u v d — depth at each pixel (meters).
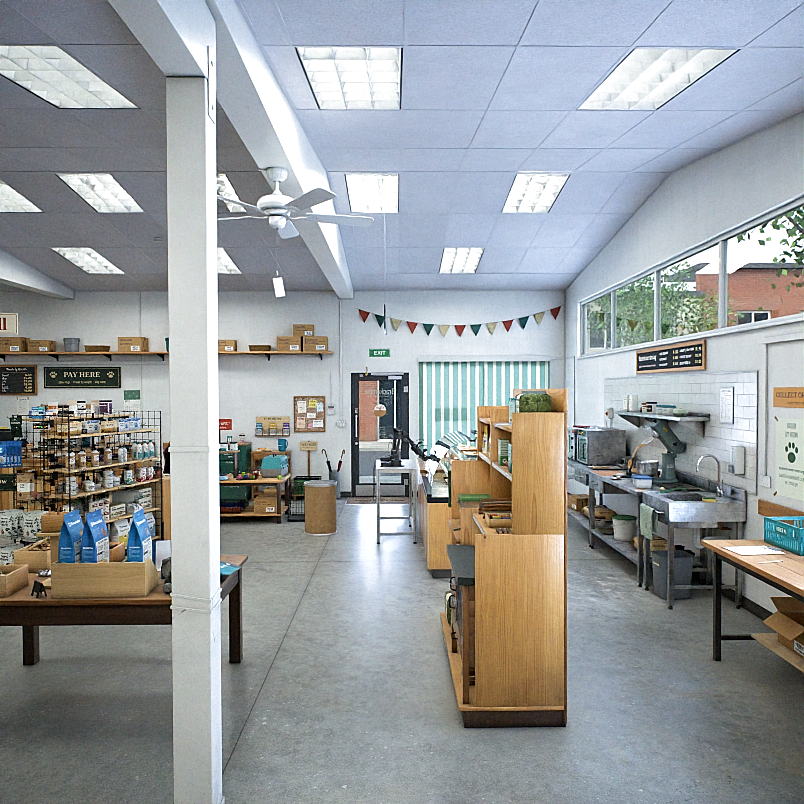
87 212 8.149
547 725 3.682
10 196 7.744
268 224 8.563
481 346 11.619
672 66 4.028
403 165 6.779
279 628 5.229
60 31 3.403
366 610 5.649
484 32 3.426
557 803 3.005
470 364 11.603
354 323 11.578
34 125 5.213
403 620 5.400
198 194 2.728
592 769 3.273
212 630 2.792
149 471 7.425
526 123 5.179
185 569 2.760
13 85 4.240
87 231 8.768
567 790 3.102
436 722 3.741
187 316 2.738
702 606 5.723
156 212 8.157
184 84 2.717
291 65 3.901
